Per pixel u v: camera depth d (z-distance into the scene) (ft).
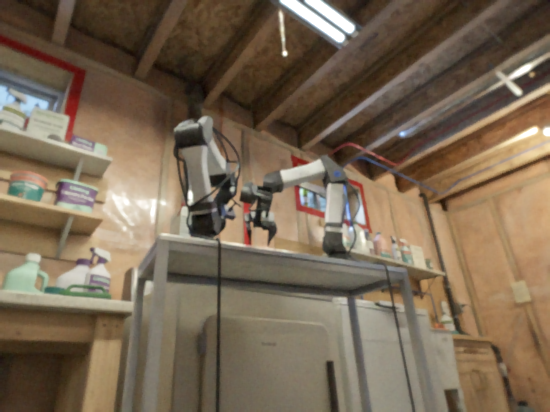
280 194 9.180
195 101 8.083
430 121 9.576
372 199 11.737
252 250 3.071
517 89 8.591
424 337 6.074
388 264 9.718
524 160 11.379
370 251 9.530
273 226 4.498
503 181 13.157
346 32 6.030
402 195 12.996
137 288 3.338
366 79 8.923
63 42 6.938
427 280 11.793
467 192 14.146
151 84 8.179
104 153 6.203
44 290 4.535
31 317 3.664
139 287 3.350
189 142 3.384
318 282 4.062
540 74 8.695
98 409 3.605
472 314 12.831
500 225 12.889
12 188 5.054
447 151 11.898
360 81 8.985
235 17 7.438
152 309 2.513
